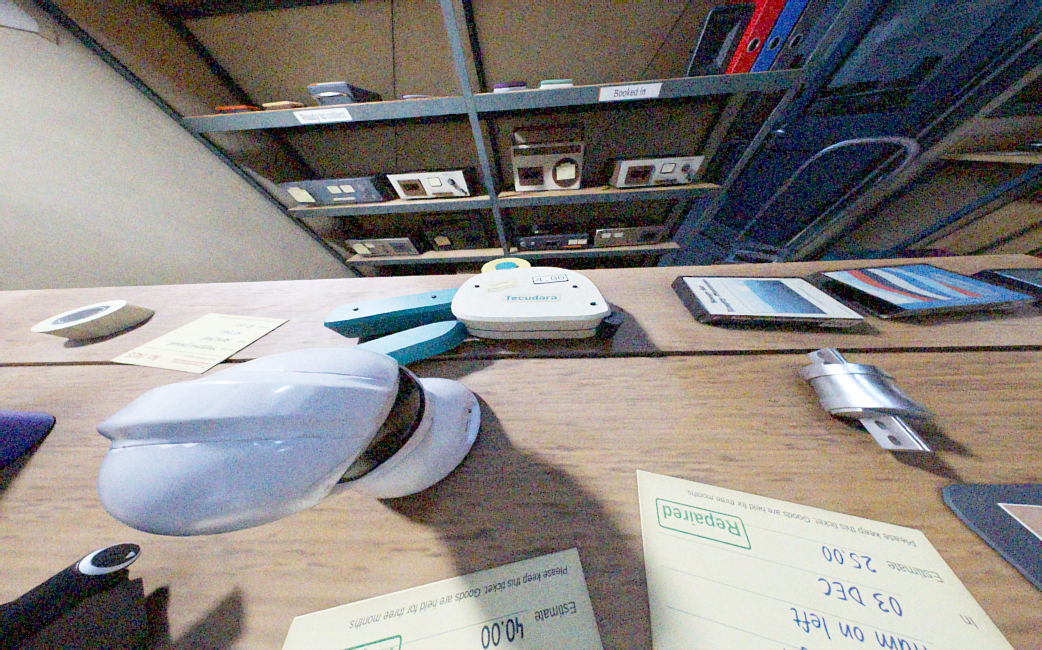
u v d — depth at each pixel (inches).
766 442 3.99
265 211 36.73
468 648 2.50
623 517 3.31
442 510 3.49
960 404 4.33
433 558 3.09
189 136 29.06
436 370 5.66
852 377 4.00
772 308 6.09
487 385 5.23
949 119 37.09
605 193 36.12
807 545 2.97
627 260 60.58
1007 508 3.10
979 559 2.83
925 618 2.50
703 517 3.24
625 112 35.93
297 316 7.90
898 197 46.86
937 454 3.72
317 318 7.74
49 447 4.62
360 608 2.76
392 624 2.66
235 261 32.90
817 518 3.17
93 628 2.45
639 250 46.79
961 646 2.36
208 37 29.34
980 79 34.36
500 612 2.68
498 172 43.85
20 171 19.51
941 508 3.21
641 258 64.75
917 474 3.52
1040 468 3.50
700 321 6.58
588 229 51.14
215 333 7.30
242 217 33.87
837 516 3.18
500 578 2.89
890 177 40.87
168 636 2.70
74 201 21.72
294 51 30.38
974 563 2.80
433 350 5.46
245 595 2.92
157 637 2.69
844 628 2.48
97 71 23.13
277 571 3.07
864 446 3.86
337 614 2.74
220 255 31.39
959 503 3.18
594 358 5.70
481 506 3.50
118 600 2.70
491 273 7.11
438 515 3.44
